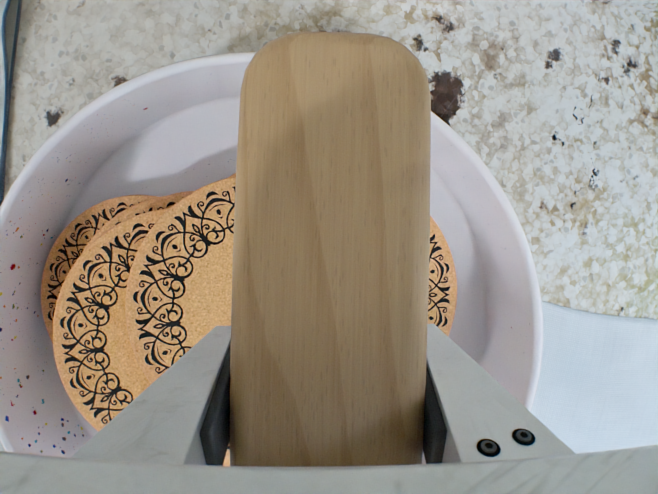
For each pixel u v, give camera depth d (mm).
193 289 156
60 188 182
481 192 178
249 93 76
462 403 72
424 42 219
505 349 201
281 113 76
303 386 75
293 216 75
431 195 220
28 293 189
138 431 66
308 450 74
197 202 155
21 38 201
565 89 228
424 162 77
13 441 163
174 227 154
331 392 75
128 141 204
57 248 194
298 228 75
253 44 212
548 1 223
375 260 75
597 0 224
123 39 206
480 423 67
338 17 214
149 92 163
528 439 63
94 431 218
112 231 155
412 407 75
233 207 157
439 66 221
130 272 152
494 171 229
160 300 154
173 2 206
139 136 205
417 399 75
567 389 246
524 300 179
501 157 229
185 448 63
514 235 169
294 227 75
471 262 225
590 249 239
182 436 65
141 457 61
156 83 156
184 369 81
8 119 204
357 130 76
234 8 209
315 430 74
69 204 200
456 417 69
